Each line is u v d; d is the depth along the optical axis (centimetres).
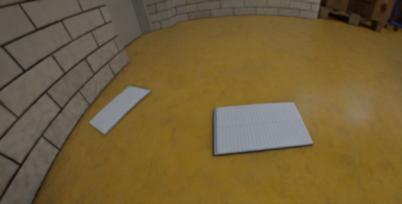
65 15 30.3
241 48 72.4
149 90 51.0
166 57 71.7
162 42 91.4
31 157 26.6
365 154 34.3
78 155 35.9
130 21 98.7
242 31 93.7
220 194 29.9
